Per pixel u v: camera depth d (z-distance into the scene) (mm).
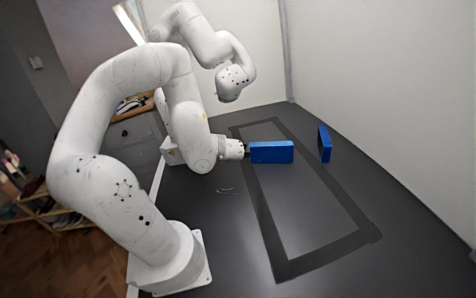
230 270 276
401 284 174
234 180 486
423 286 157
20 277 731
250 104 938
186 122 309
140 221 178
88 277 810
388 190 336
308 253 275
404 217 267
